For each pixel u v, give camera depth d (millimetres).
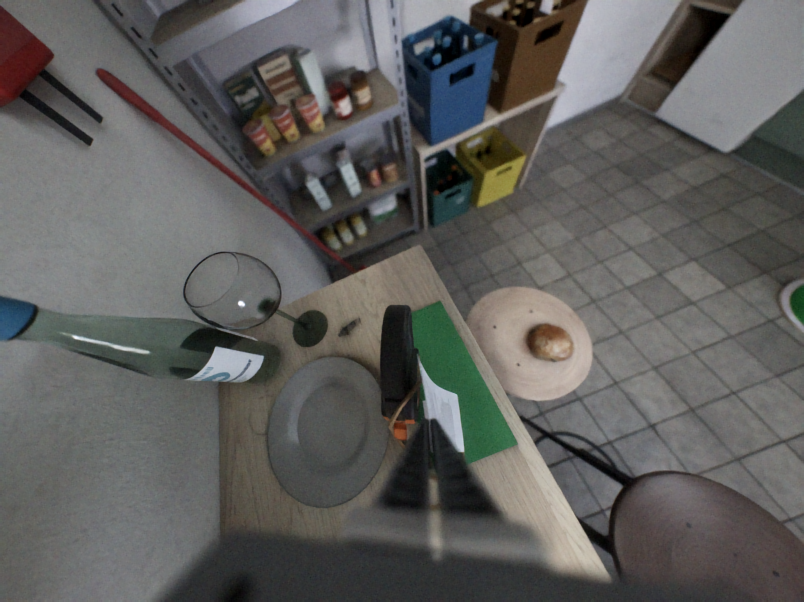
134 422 291
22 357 230
